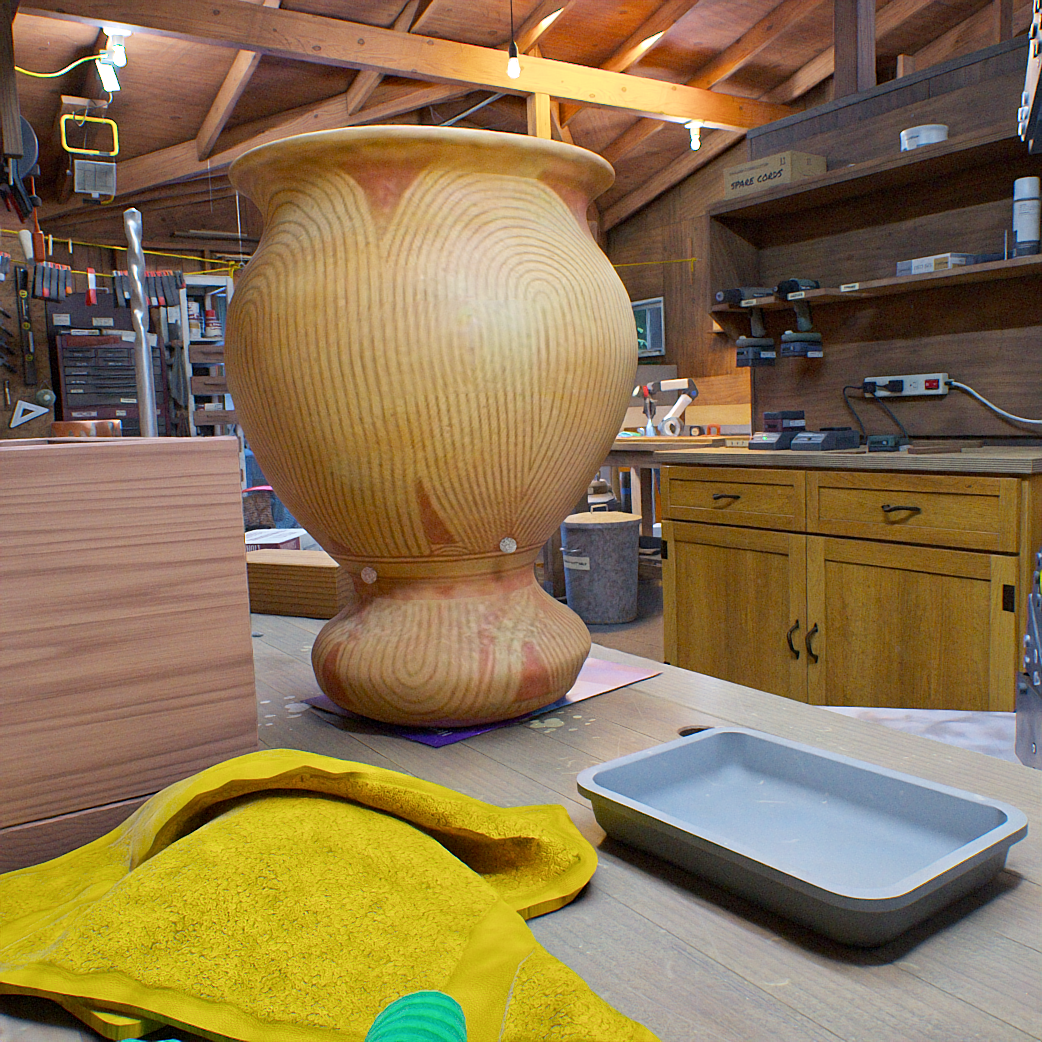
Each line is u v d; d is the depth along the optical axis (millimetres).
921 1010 267
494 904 300
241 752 414
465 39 5282
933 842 358
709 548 3018
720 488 2955
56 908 330
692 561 3086
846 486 2565
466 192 462
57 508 369
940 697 2399
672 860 350
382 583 522
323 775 339
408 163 453
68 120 5084
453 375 445
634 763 402
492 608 519
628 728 512
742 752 431
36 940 308
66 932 297
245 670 413
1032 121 760
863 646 2574
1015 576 2206
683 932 311
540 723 525
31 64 4866
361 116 5572
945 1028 259
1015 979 280
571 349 466
